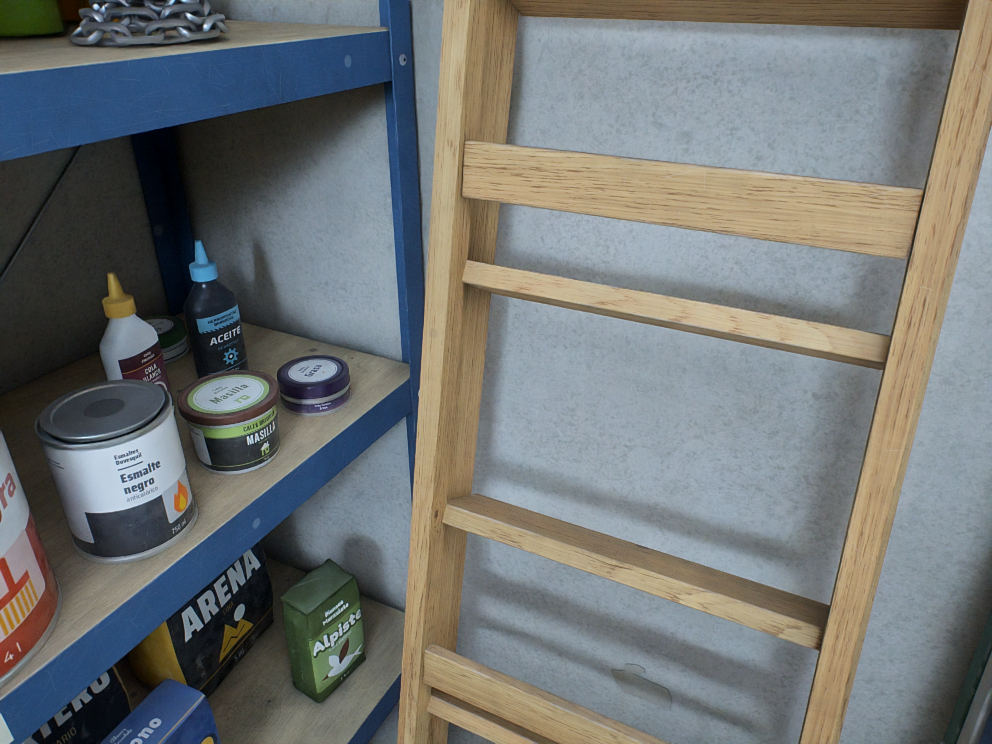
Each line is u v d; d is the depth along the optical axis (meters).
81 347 0.943
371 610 1.156
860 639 0.604
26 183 0.838
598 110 0.705
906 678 0.815
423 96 0.781
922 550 0.744
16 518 0.515
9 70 0.426
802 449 0.757
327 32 0.682
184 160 0.976
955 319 0.642
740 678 0.922
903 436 0.514
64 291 0.906
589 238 0.764
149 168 0.970
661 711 1.010
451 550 0.815
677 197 0.541
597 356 0.819
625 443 0.851
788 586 0.834
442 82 0.589
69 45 0.562
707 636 0.917
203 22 0.575
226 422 0.688
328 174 0.880
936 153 0.458
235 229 0.987
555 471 0.915
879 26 0.537
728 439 0.790
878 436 0.521
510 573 1.029
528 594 1.030
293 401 0.813
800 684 0.884
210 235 1.014
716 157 0.674
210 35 0.574
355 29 0.717
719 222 0.534
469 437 0.782
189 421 0.694
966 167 0.453
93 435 0.565
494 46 0.625
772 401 0.749
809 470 0.763
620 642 0.989
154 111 0.510
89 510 0.591
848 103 0.610
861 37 0.587
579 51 0.689
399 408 0.892
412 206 0.817
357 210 0.883
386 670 1.058
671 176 0.539
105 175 0.921
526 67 0.718
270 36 0.641
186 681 0.962
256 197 0.947
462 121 0.594
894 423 0.514
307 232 0.933
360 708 1.003
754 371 0.744
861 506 0.540
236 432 0.701
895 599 0.781
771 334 0.557
